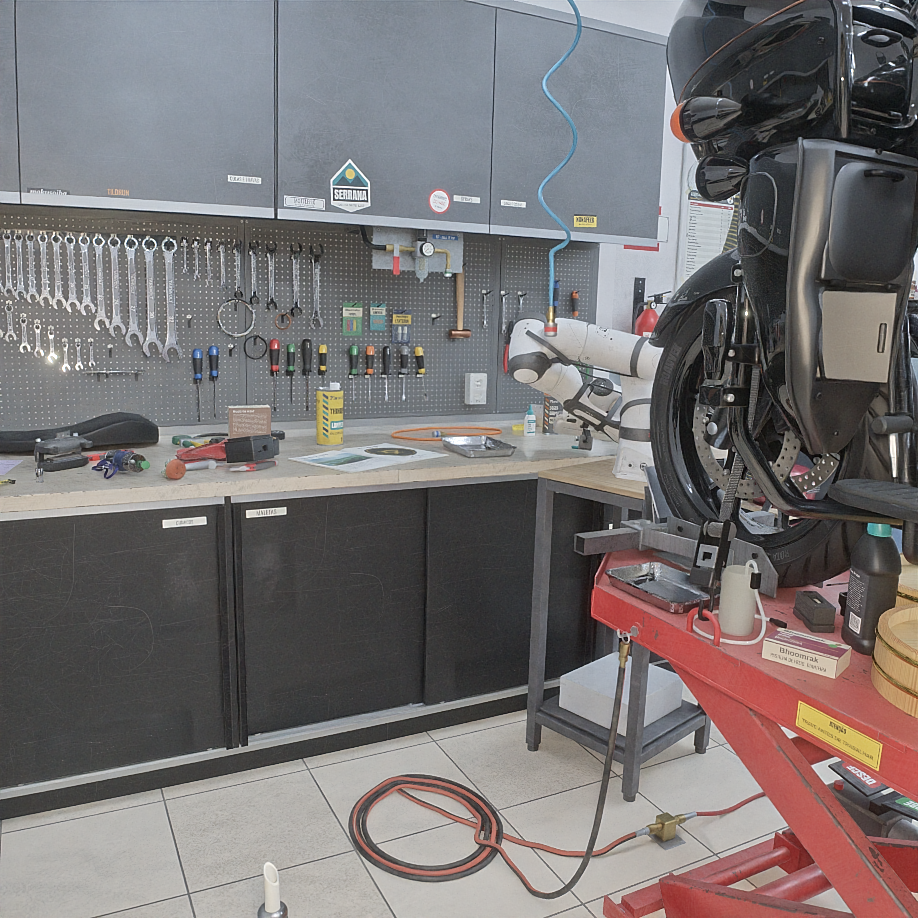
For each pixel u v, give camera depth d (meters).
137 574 2.094
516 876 1.955
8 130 2.157
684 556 1.888
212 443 2.530
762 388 1.598
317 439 2.727
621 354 2.246
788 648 1.356
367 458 2.479
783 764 1.405
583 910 1.843
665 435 1.949
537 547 2.417
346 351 3.094
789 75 1.120
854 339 1.103
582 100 2.941
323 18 2.482
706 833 2.135
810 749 1.461
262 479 2.181
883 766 1.124
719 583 1.776
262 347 2.948
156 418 2.823
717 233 3.838
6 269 2.519
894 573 1.374
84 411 2.713
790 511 1.287
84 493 1.983
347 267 3.039
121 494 2.024
